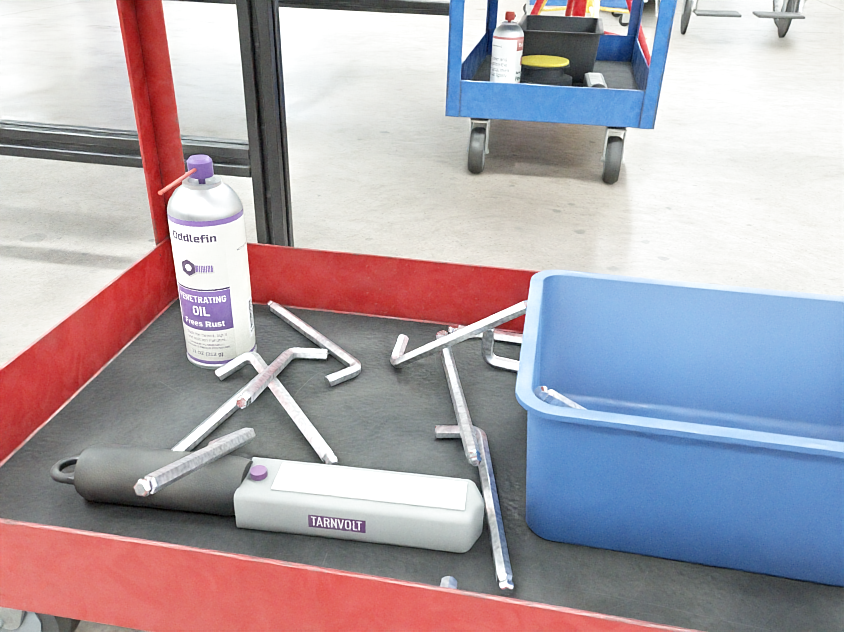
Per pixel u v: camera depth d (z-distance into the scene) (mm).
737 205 1550
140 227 1377
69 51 2857
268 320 809
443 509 515
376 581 413
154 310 806
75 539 442
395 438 635
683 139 1985
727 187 1649
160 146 781
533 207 1517
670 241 1376
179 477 478
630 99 1546
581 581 506
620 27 3792
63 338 658
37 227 1364
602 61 2212
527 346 537
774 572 509
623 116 1563
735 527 495
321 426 648
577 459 490
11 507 556
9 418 603
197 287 682
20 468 594
